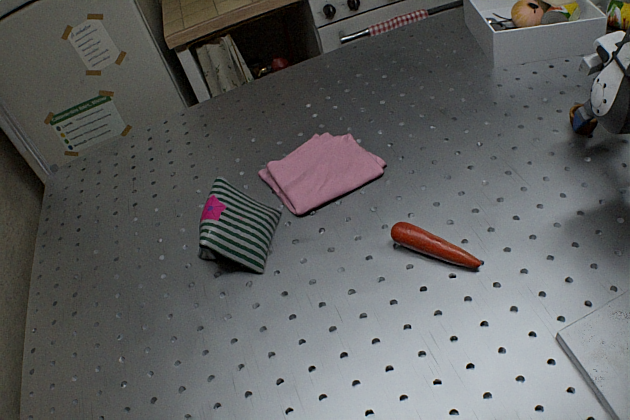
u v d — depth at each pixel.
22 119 1.287
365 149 1.003
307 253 0.849
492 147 0.923
